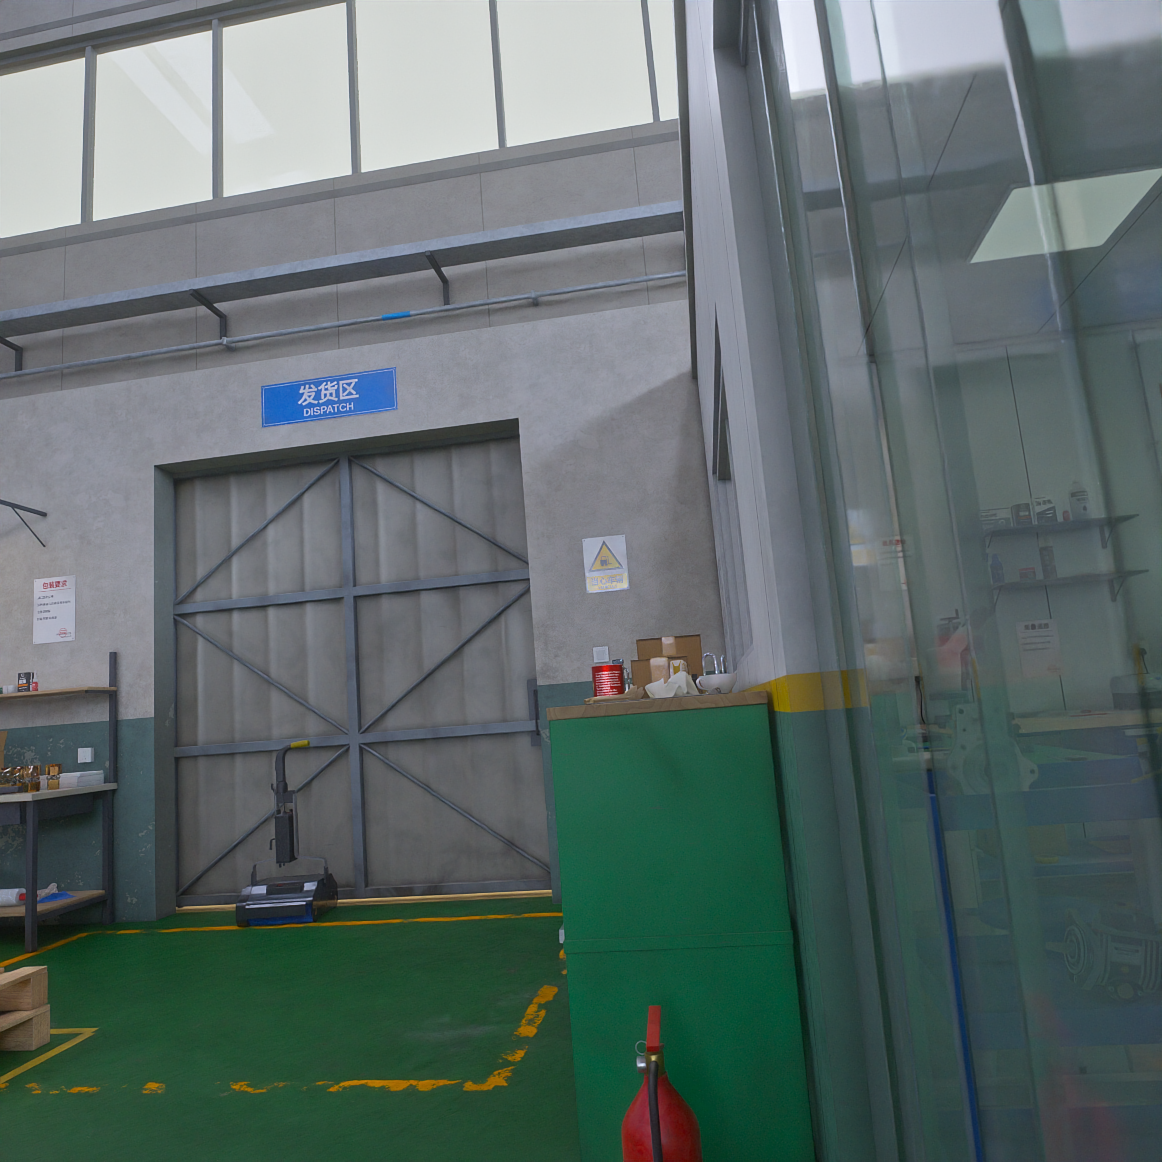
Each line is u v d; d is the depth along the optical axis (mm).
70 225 5798
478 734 5149
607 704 1743
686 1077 1621
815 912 1311
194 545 5643
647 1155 1385
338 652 5410
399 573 5424
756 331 1456
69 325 5468
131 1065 2741
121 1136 2239
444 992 3270
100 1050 2898
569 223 4848
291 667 5443
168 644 5403
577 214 5241
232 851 5329
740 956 1638
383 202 5455
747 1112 1597
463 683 5238
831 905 1309
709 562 4816
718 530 4030
